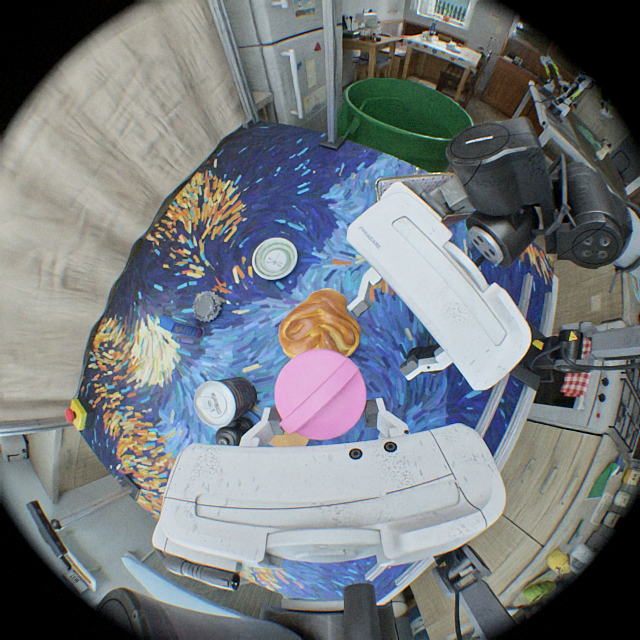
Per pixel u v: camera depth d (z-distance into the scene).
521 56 0.798
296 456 0.122
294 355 0.419
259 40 0.403
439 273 0.178
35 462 0.395
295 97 0.714
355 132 0.802
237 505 0.094
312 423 0.155
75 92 0.120
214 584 0.056
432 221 0.172
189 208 0.536
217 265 0.496
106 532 0.488
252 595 0.584
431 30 1.055
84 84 0.123
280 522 0.085
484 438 0.390
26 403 0.267
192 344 0.464
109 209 0.385
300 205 0.513
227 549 0.068
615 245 0.064
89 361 0.473
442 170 0.875
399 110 0.938
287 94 0.668
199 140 0.501
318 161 0.540
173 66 0.258
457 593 0.140
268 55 0.462
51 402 0.364
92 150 0.252
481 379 0.169
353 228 0.202
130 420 0.437
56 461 0.422
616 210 0.056
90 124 0.207
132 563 0.312
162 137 0.395
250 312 0.470
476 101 1.779
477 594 0.117
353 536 0.068
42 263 0.263
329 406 0.157
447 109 0.769
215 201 0.533
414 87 0.765
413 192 0.187
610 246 0.069
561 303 0.957
